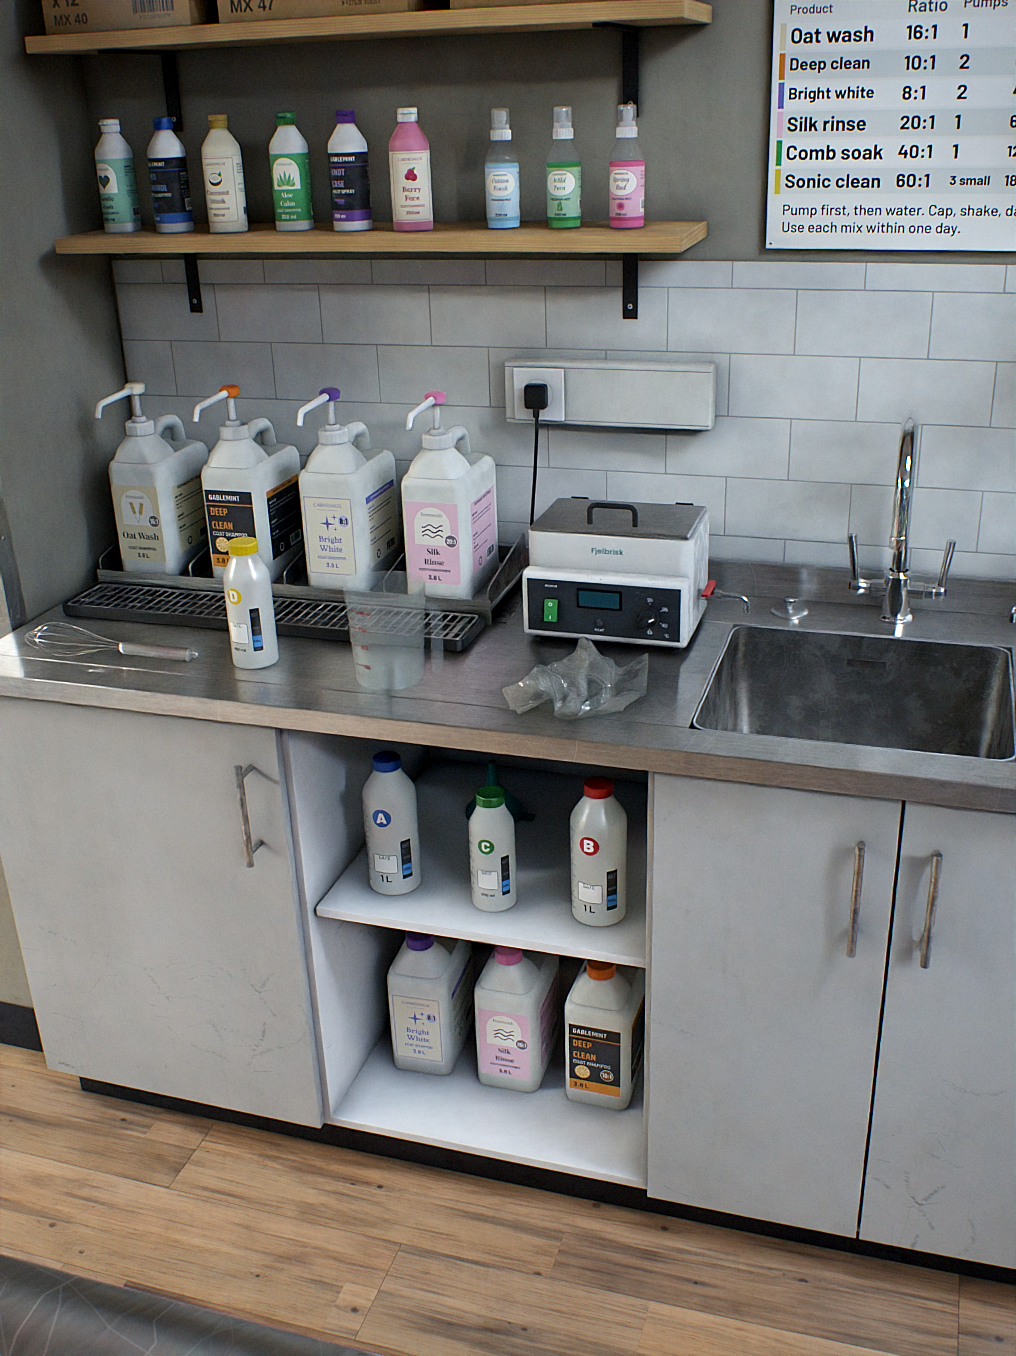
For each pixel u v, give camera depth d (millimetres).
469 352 2225
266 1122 2370
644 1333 1962
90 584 2409
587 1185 2195
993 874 1683
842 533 2154
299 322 2296
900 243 1953
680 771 1737
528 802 2370
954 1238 1926
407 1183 2254
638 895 2087
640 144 2020
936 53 1841
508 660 2017
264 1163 2306
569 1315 1996
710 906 1829
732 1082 1936
